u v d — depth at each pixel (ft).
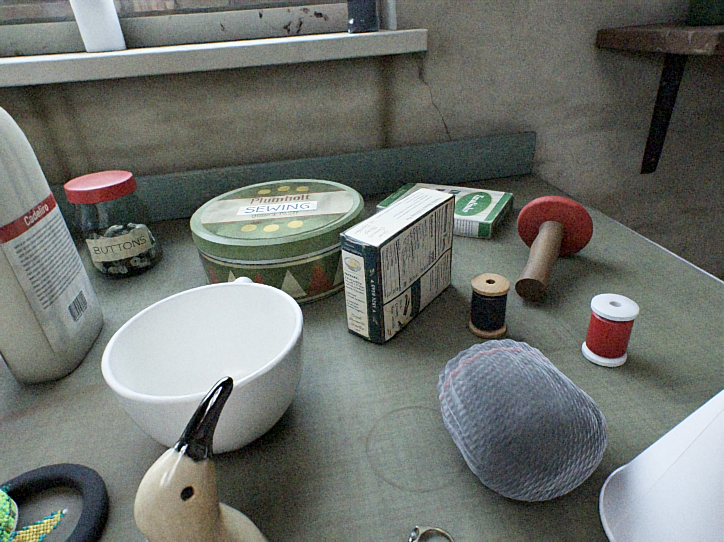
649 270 1.392
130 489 0.854
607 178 2.403
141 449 0.932
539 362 0.790
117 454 0.926
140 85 1.823
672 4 2.049
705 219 2.645
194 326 1.028
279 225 1.333
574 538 0.724
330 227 1.296
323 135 2.038
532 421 0.680
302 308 1.339
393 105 2.032
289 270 1.284
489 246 1.599
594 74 2.131
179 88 1.851
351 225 1.355
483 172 2.175
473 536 0.736
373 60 1.934
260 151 2.022
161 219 2.005
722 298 1.245
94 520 0.772
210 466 0.567
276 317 1.007
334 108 1.993
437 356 1.115
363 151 2.050
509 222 1.760
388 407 0.983
